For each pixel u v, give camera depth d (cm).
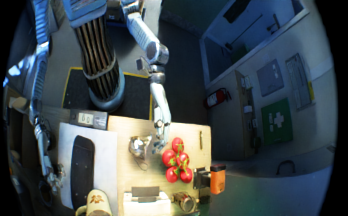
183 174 46.3
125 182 40.2
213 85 171.3
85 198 25.7
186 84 175.2
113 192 33.6
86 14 29.9
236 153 117.2
